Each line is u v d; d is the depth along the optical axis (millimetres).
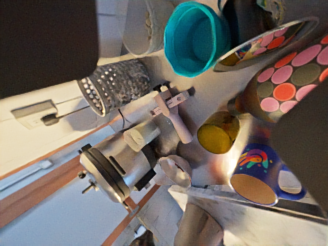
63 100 446
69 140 744
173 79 347
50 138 595
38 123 419
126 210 1581
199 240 590
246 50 143
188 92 338
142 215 1775
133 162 571
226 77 259
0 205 1187
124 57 427
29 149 565
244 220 484
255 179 295
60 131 600
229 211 517
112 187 499
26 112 373
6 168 582
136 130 468
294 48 185
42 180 1351
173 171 571
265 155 256
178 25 215
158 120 494
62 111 491
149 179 637
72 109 521
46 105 401
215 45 173
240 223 512
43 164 1463
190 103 353
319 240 329
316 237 330
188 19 212
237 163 272
